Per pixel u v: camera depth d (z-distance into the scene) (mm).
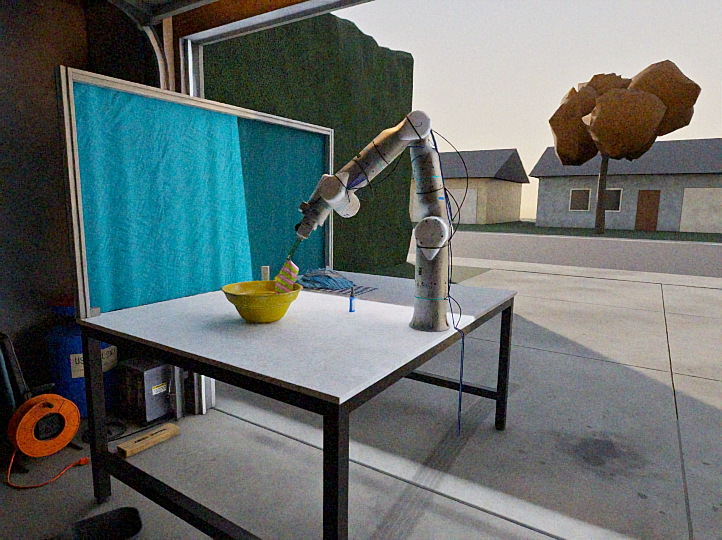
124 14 2642
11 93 2573
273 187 2692
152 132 2024
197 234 2275
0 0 2492
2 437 2270
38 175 2723
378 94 8322
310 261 3046
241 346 1494
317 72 6853
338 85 7327
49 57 2715
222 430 2554
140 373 2551
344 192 1669
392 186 9099
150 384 2573
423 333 1669
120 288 1972
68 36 2790
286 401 1231
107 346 2719
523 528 1812
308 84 6761
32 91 2658
